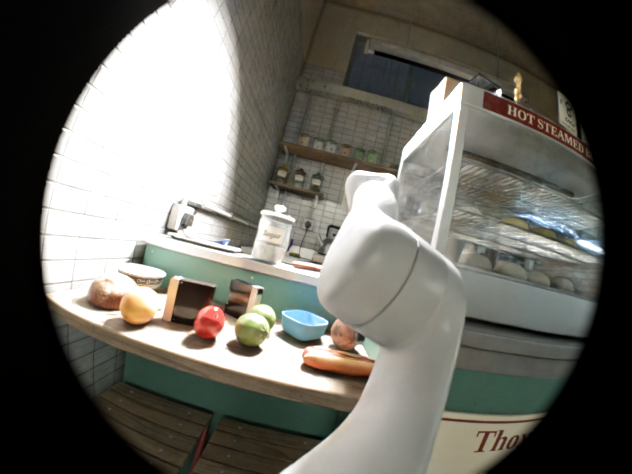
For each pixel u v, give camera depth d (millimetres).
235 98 1041
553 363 408
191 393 668
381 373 177
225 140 1064
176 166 762
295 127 2111
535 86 2230
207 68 765
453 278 172
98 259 526
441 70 1542
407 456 112
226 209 1277
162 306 529
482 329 407
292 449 573
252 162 1501
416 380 145
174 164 749
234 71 955
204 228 1077
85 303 407
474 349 404
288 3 1284
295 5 1413
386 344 178
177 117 696
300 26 1676
